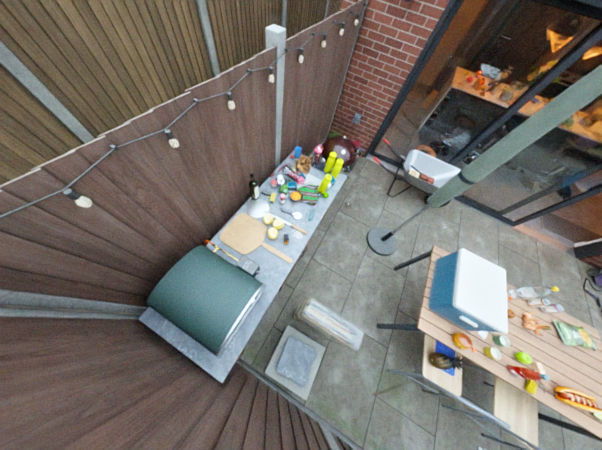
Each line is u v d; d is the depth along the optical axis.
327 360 1.924
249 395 1.230
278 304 2.119
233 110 1.134
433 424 1.786
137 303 1.244
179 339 1.134
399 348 2.057
